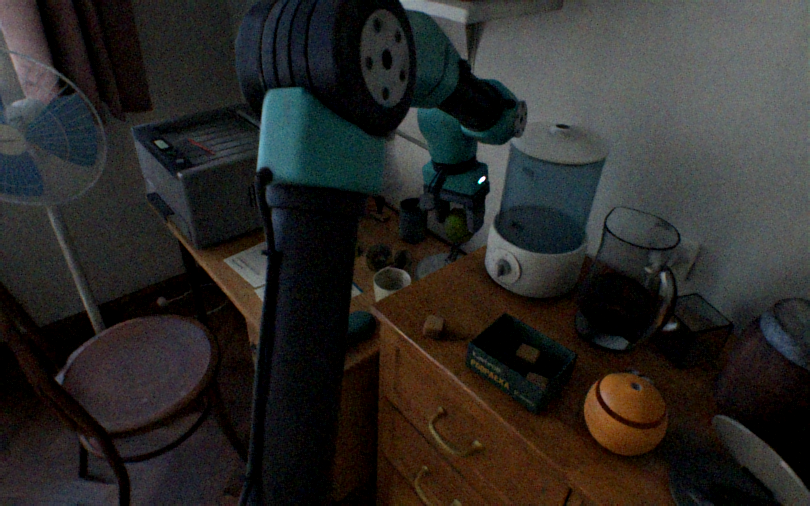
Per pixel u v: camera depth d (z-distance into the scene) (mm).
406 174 1471
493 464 797
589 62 937
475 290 951
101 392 1291
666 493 636
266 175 358
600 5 887
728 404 724
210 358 1391
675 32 811
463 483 880
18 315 1251
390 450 1072
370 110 363
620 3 860
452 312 898
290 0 362
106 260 2102
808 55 695
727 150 811
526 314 901
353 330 1034
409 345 845
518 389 731
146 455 1302
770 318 657
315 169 353
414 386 908
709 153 833
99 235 2038
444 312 897
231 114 1554
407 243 1372
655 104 872
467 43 1119
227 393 1858
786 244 792
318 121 352
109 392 1292
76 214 1946
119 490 1289
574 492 673
